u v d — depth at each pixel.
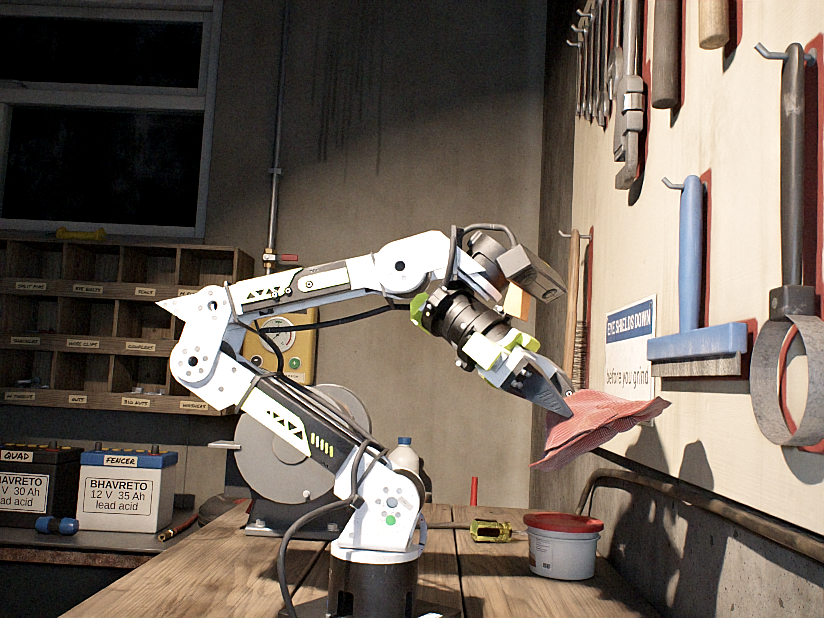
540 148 2.267
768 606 0.624
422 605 0.829
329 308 2.236
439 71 2.298
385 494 0.778
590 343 1.303
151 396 2.022
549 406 0.708
